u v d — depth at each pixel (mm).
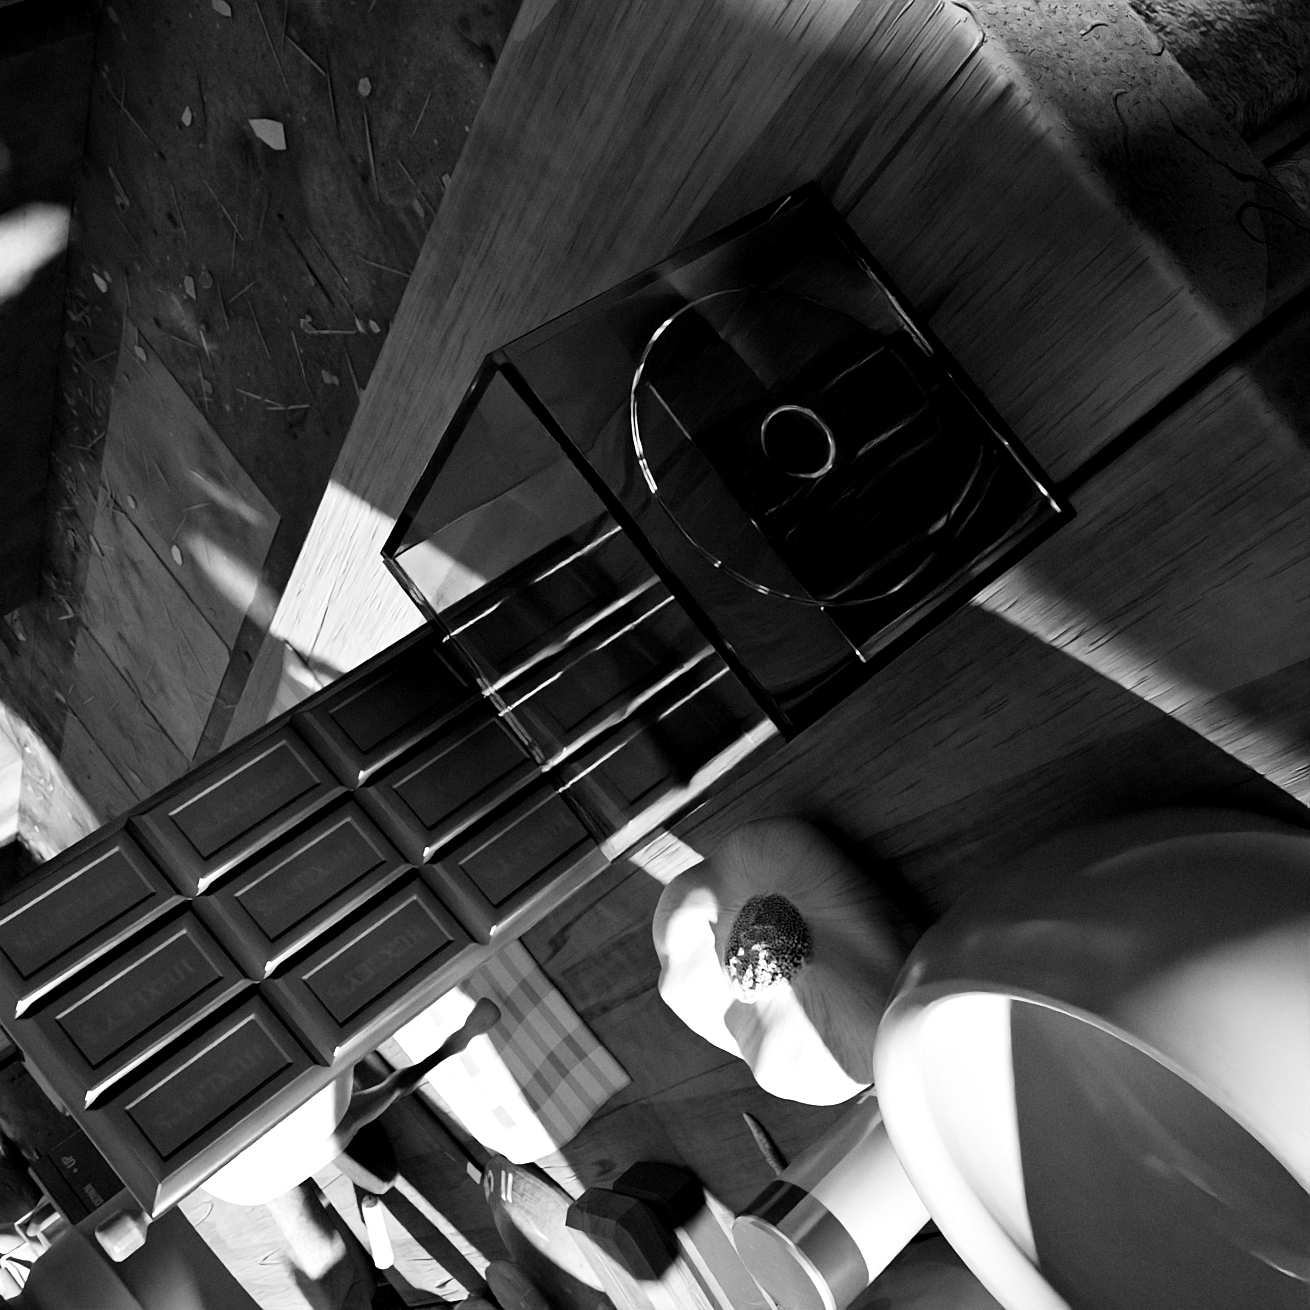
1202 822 287
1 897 339
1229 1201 343
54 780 4769
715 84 302
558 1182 697
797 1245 395
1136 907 268
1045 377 282
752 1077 508
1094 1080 353
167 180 2303
